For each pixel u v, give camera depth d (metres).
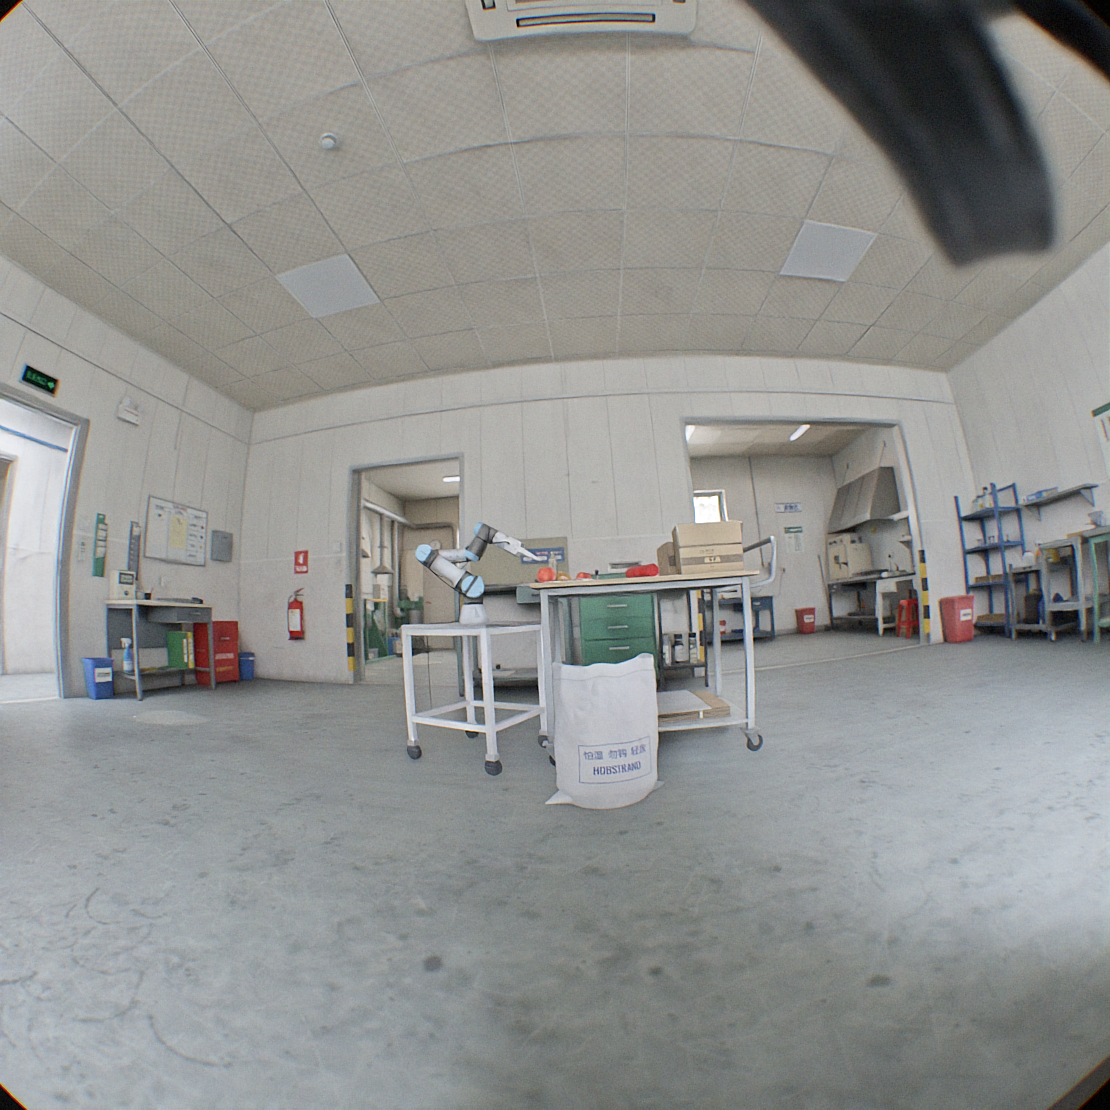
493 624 1.759
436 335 3.629
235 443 4.253
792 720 2.029
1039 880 0.379
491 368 4.286
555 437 4.157
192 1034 0.251
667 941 0.629
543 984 0.536
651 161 1.910
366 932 0.650
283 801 1.250
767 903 0.687
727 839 0.999
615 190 2.150
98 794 0.914
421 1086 0.292
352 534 4.272
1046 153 0.812
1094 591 1.771
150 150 1.122
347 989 0.474
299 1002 0.413
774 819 1.058
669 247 2.648
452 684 4.037
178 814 0.977
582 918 0.733
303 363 3.742
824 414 3.954
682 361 4.144
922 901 0.519
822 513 7.053
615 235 2.551
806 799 1.138
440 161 1.856
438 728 2.416
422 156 1.797
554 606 2.316
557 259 2.790
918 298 2.742
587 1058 0.362
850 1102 0.167
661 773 1.569
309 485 4.342
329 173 1.777
